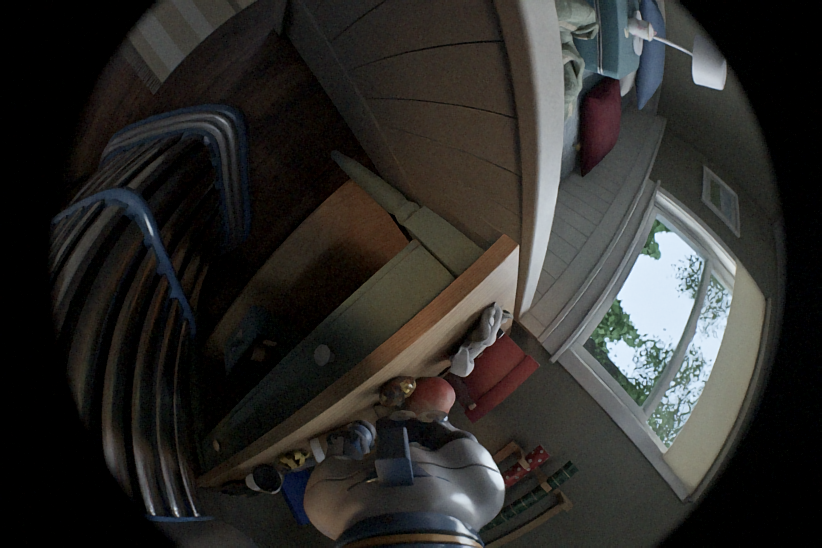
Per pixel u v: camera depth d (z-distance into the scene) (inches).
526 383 23.91
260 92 17.35
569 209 29.56
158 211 6.19
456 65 6.43
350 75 13.42
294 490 15.98
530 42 3.26
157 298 5.81
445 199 19.36
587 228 27.00
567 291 24.40
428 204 24.94
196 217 11.09
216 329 23.43
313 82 20.47
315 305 33.36
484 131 8.63
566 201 30.38
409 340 9.52
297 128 23.42
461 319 11.06
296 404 11.32
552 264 27.05
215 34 8.25
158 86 7.13
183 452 3.57
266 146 22.31
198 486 7.78
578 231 27.43
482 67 5.69
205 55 9.36
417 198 26.50
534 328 23.88
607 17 6.61
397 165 22.38
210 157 12.29
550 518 12.21
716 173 16.94
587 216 27.77
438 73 7.52
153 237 5.64
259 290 25.38
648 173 24.64
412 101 10.95
